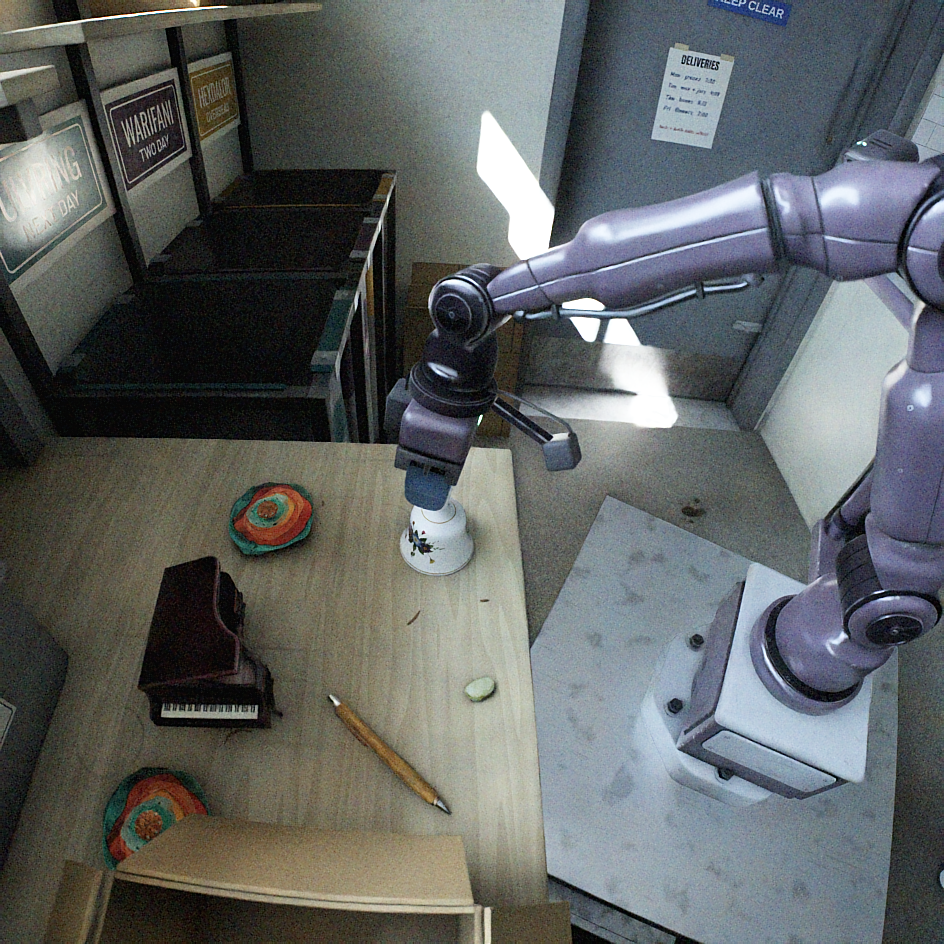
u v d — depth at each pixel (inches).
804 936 17.38
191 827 11.19
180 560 20.36
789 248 9.32
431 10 42.18
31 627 14.63
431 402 15.42
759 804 21.38
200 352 38.19
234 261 46.17
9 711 13.04
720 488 76.03
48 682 15.24
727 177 60.02
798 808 21.20
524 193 57.32
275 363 39.55
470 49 45.14
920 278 8.14
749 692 18.22
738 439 84.17
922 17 40.09
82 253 28.30
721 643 21.63
